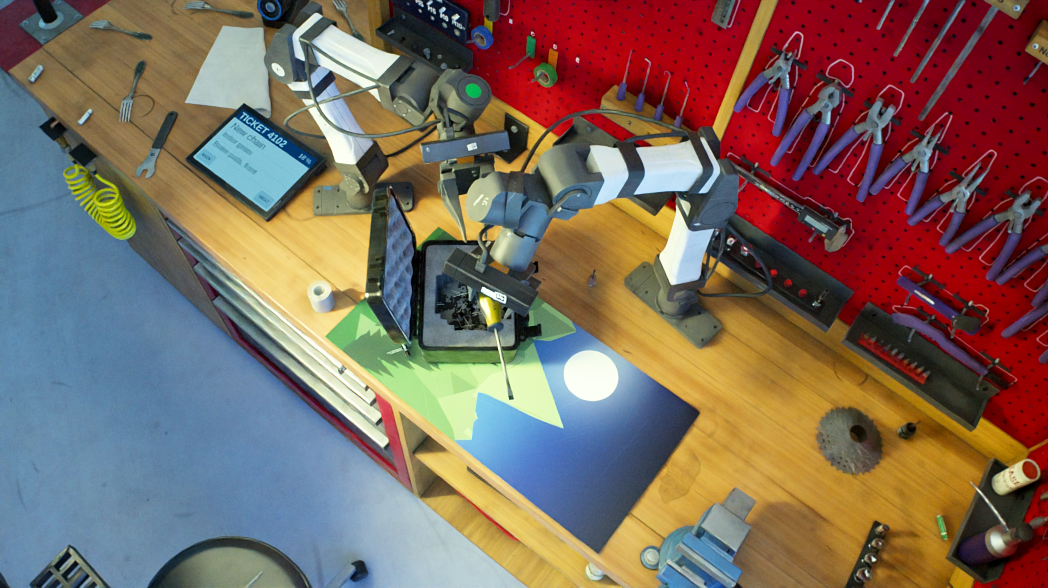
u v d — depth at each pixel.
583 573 1.609
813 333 1.450
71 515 2.017
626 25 1.222
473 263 0.997
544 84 1.416
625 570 1.223
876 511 1.294
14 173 2.576
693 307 1.462
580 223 1.554
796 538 1.264
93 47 1.723
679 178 1.044
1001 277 1.049
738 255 1.369
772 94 1.130
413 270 1.373
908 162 1.035
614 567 1.225
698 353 1.426
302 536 2.046
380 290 1.161
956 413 1.249
